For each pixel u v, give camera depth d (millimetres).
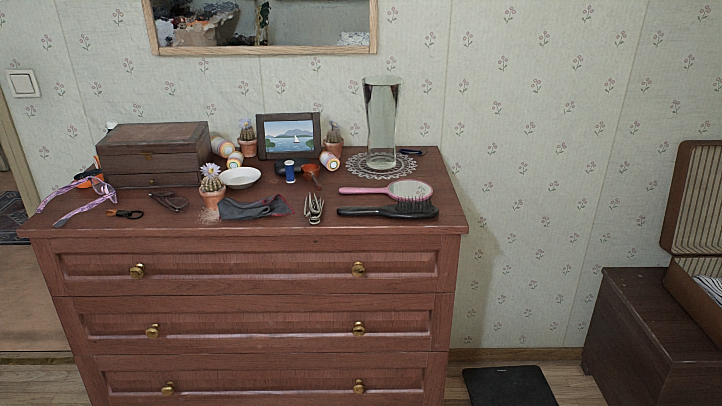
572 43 1381
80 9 1328
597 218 1647
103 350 1272
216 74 1412
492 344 1906
